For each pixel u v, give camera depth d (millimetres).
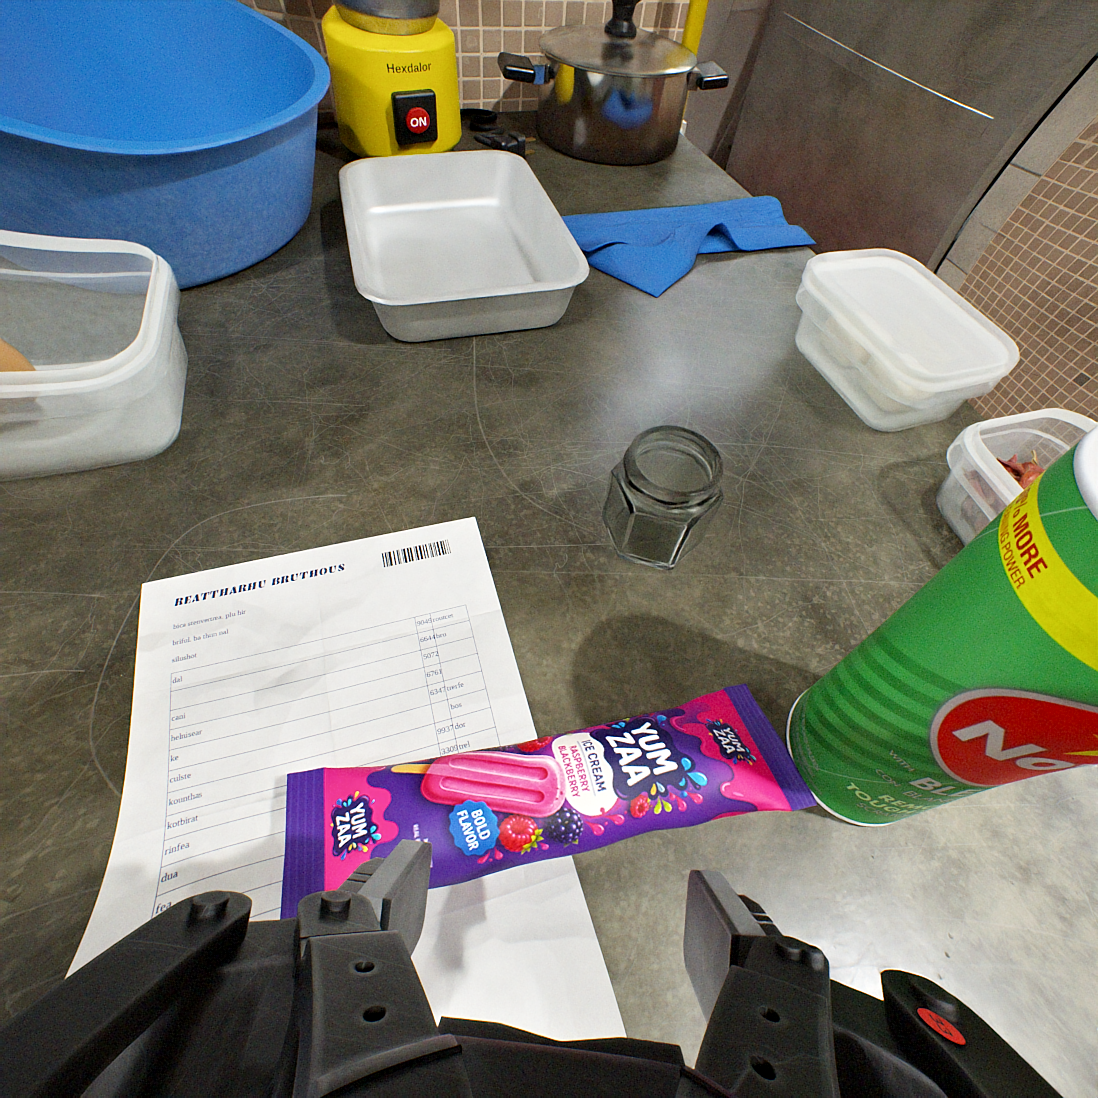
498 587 305
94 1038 71
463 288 458
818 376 433
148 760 237
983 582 155
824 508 357
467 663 276
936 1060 82
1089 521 126
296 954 85
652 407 398
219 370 383
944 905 235
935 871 242
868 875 239
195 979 82
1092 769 275
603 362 421
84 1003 75
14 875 219
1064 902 242
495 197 537
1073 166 1144
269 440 351
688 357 433
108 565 292
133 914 209
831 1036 79
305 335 410
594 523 335
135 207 361
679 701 277
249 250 436
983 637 155
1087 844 256
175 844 221
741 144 1900
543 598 303
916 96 1317
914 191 1367
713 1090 55
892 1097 85
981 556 159
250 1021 86
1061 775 271
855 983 217
